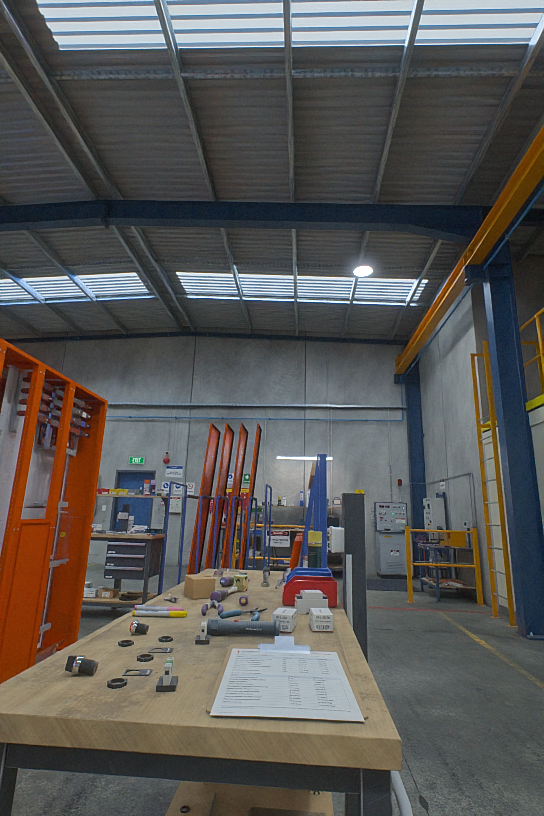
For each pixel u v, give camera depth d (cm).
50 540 301.5
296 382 1007.0
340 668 77.4
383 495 931.0
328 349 1021.8
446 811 176.7
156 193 614.1
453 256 709.8
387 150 495.7
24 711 58.4
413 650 391.1
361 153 521.7
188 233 701.2
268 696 64.3
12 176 591.3
